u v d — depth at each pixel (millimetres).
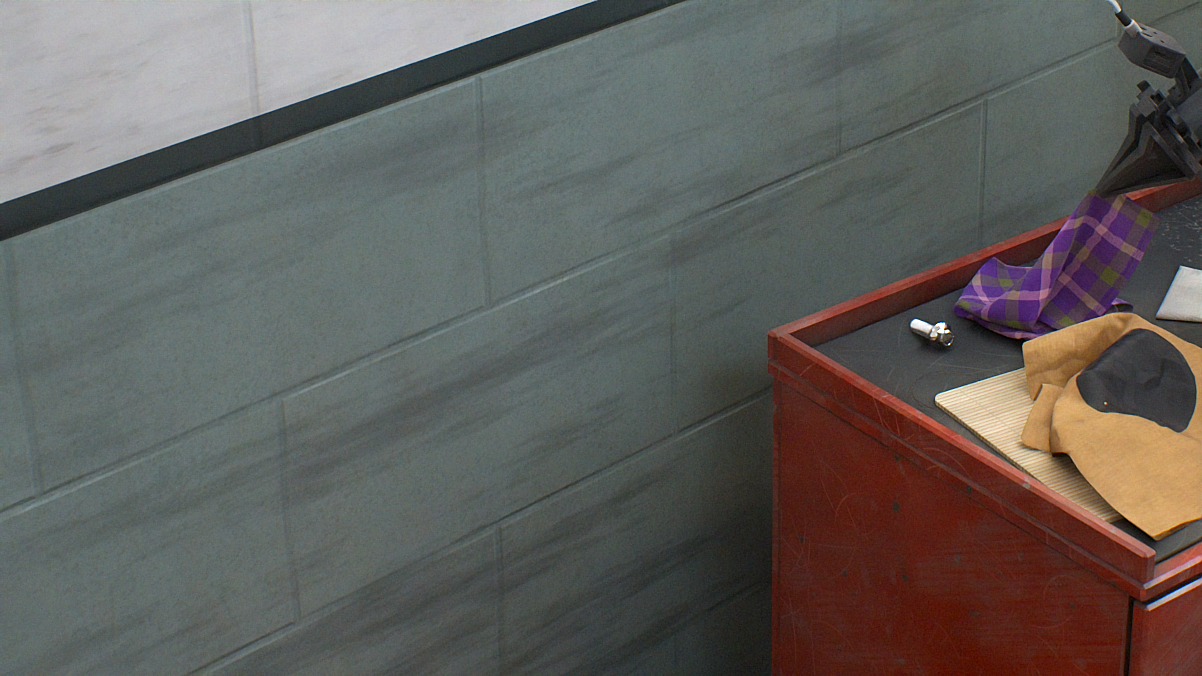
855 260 2737
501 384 2416
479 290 2361
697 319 2586
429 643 2448
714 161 2536
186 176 2093
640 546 2624
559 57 2348
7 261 1997
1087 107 2957
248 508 2241
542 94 2346
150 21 2026
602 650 2629
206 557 2223
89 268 2052
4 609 2089
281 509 2268
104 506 2130
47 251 2020
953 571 2253
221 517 2222
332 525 2316
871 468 2308
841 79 2636
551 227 2403
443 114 2269
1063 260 2380
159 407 2141
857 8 2622
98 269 2059
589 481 2542
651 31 2422
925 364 2369
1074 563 2123
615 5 2379
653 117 2457
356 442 2308
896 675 2359
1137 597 2067
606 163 2430
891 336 2416
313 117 2168
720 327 2614
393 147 2239
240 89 2106
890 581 2329
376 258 2262
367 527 2348
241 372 2192
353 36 2173
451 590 2448
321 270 2222
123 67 2020
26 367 2037
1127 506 2131
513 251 2378
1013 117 2862
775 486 2433
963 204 2843
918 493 2263
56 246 2024
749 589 2771
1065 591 2141
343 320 2256
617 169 2443
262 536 2262
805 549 2421
